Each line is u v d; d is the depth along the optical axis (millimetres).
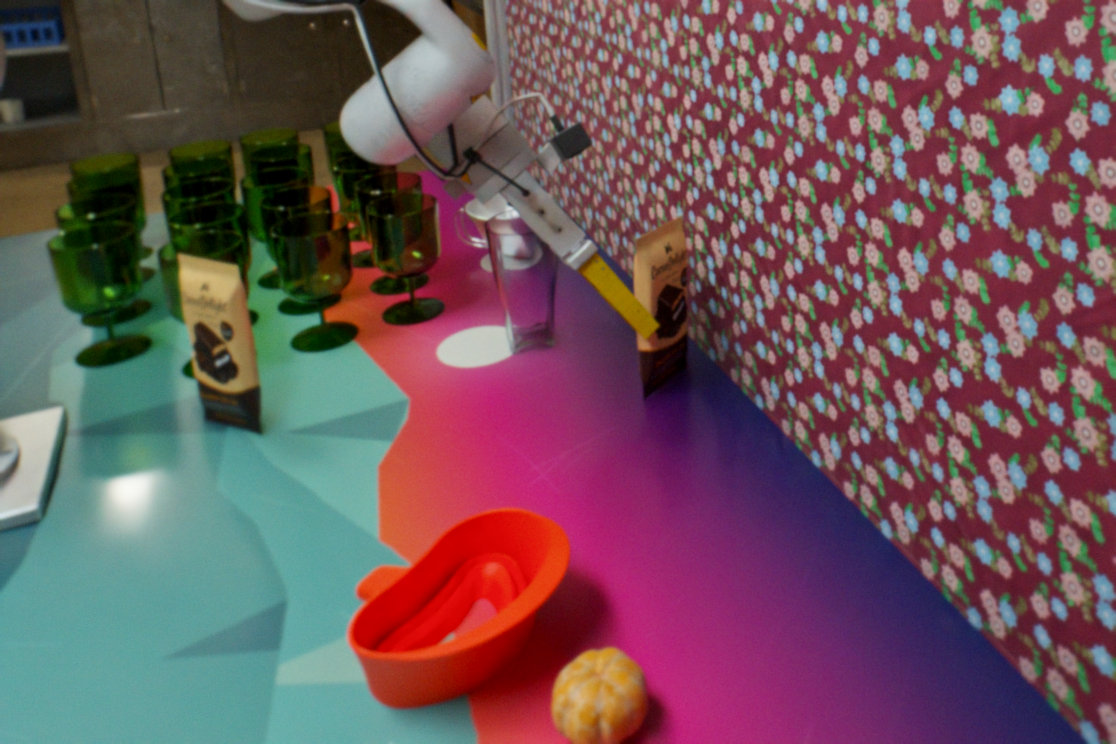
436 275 1280
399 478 866
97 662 670
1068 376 582
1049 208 578
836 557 768
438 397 994
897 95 698
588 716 588
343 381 1024
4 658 674
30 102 4354
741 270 970
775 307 914
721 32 940
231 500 837
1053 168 571
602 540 787
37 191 3741
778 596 728
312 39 4416
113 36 4022
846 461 833
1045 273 588
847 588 736
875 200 741
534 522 735
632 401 986
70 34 3944
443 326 1142
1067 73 551
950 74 643
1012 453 637
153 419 957
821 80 788
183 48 4161
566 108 1432
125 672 662
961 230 654
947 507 710
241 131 4391
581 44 1330
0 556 772
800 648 680
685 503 832
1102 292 549
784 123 852
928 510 732
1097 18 527
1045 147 574
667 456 896
